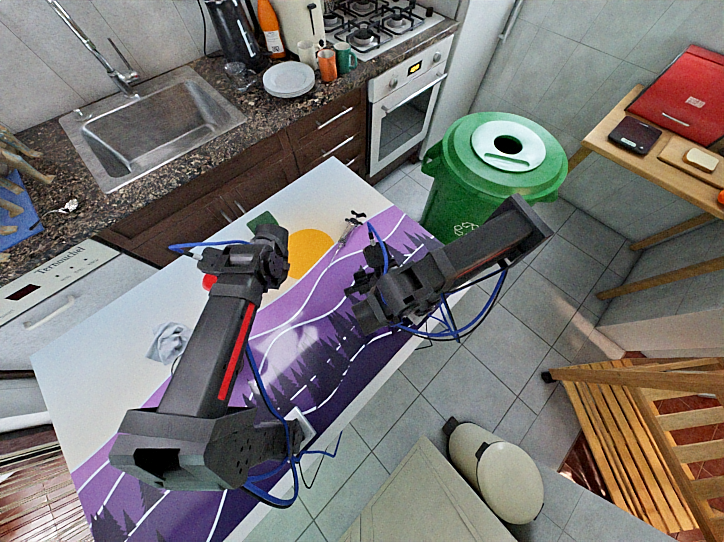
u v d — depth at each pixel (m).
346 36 1.003
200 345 0.257
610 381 0.970
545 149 1.017
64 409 0.608
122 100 0.894
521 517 0.813
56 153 0.783
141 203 0.718
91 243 0.733
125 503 0.533
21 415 0.805
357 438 1.214
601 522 0.722
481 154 1.005
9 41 0.705
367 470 1.161
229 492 0.541
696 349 1.149
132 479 0.551
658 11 1.053
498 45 1.538
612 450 1.004
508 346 1.398
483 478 0.860
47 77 0.792
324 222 0.843
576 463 1.172
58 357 0.659
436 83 1.256
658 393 0.906
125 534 0.513
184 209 0.864
